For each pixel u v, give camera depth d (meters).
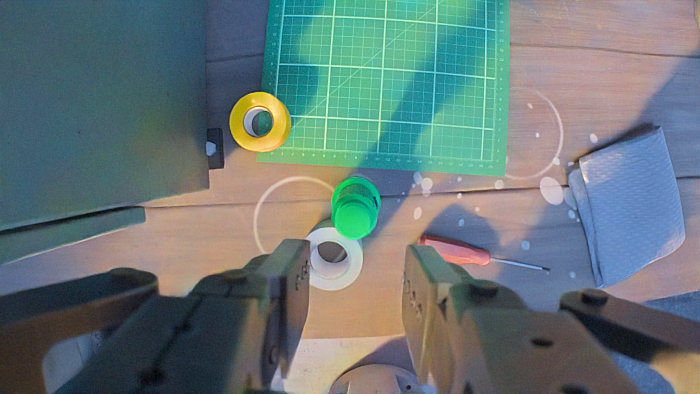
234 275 0.062
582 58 0.365
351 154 0.371
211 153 0.359
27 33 0.130
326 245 0.381
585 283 0.379
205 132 0.357
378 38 0.364
